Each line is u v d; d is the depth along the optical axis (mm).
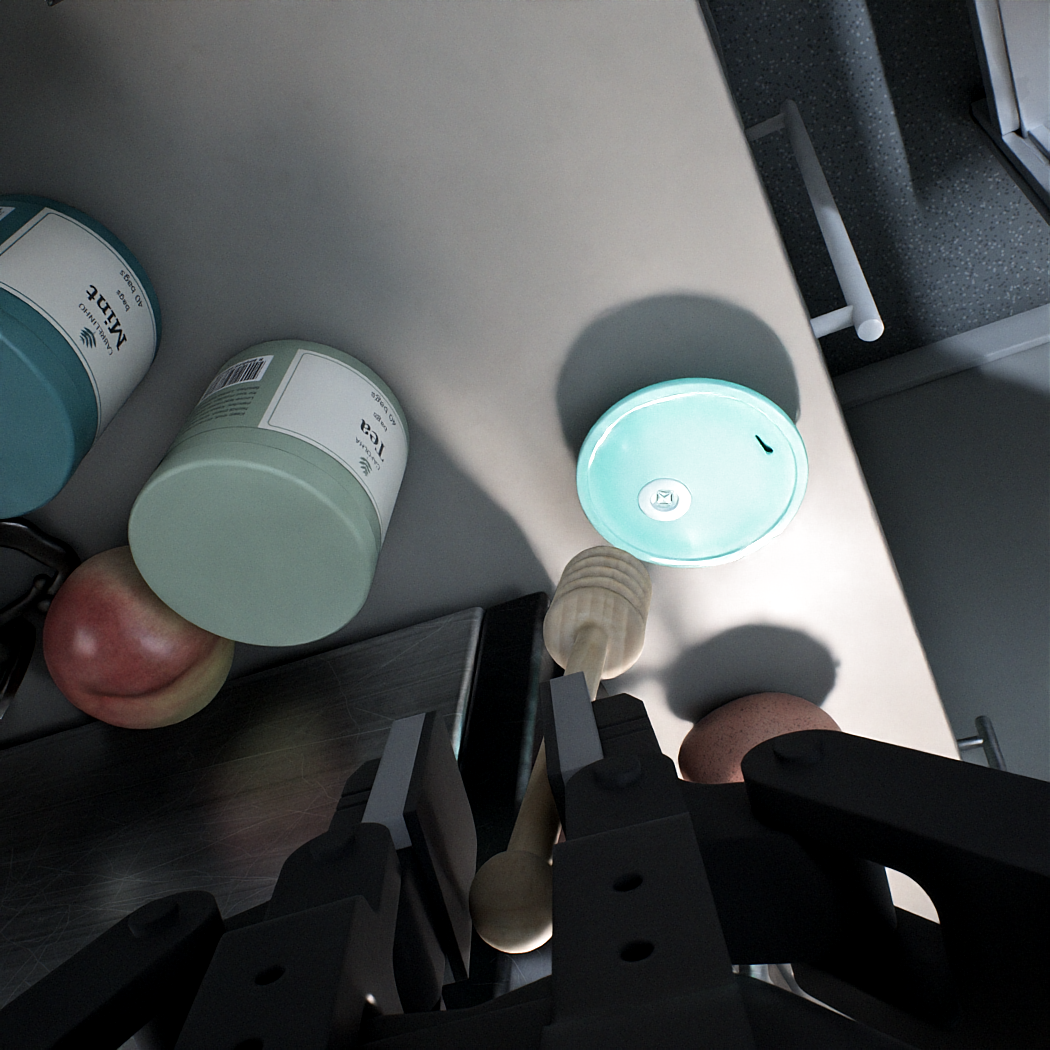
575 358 398
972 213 1247
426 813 124
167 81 347
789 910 101
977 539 1080
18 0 335
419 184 361
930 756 96
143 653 422
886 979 98
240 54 339
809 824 96
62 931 423
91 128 359
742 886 102
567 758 121
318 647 511
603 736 135
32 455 342
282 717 466
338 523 349
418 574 475
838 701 503
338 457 360
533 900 127
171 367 417
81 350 344
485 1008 81
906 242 1276
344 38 333
